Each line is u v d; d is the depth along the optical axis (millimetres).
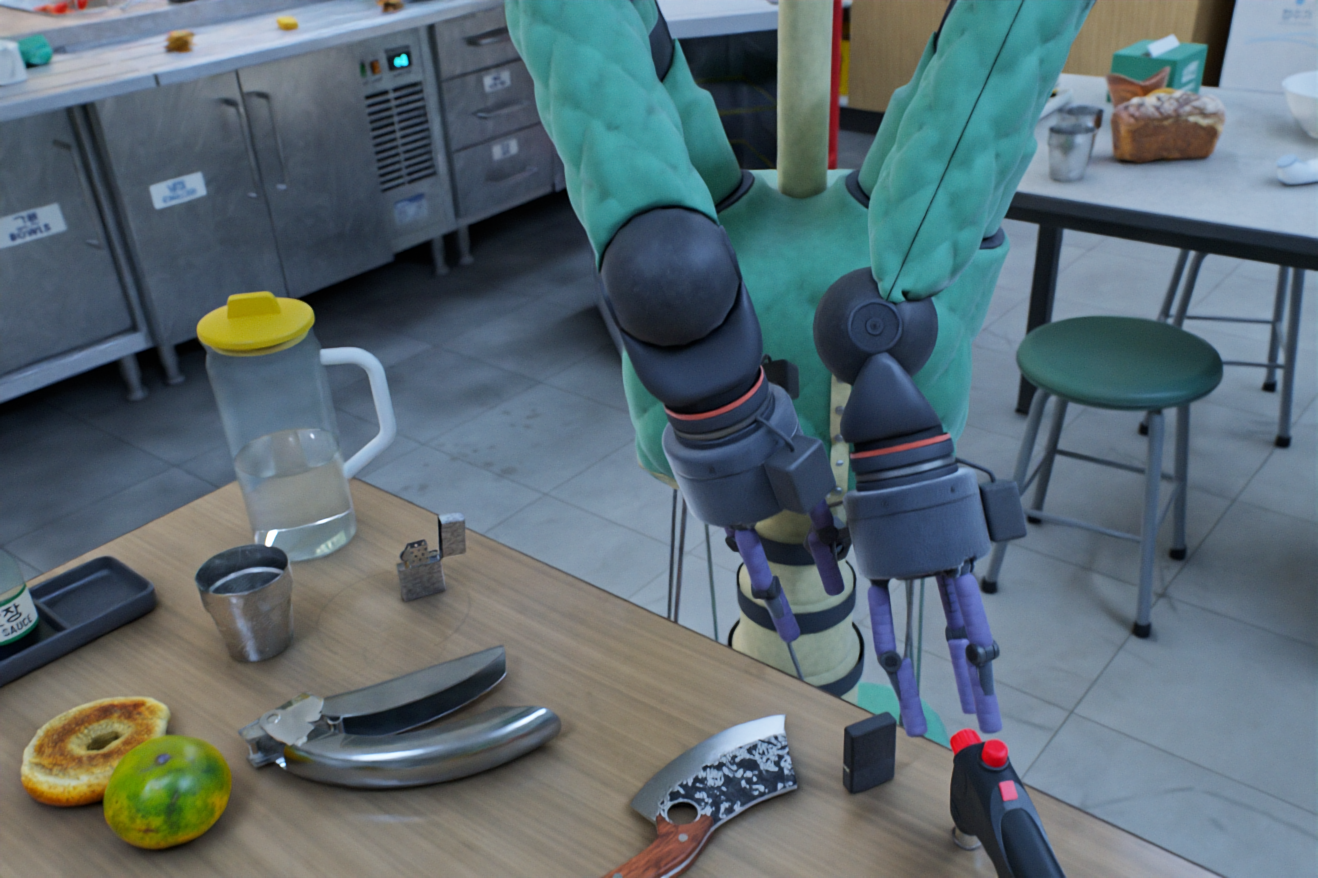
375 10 3150
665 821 858
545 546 2551
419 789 918
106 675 1052
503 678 1021
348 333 3536
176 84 2978
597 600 1108
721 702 984
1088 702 2079
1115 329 2219
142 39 2914
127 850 884
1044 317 2805
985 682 748
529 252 4042
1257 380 3035
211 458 2937
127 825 854
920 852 846
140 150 2955
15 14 2915
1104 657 2175
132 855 880
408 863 859
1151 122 2047
